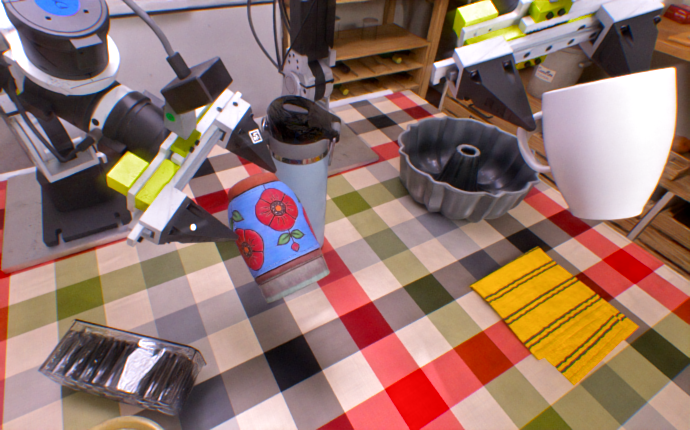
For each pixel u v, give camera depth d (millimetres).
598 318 552
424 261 617
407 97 1039
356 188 743
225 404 443
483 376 484
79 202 624
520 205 733
